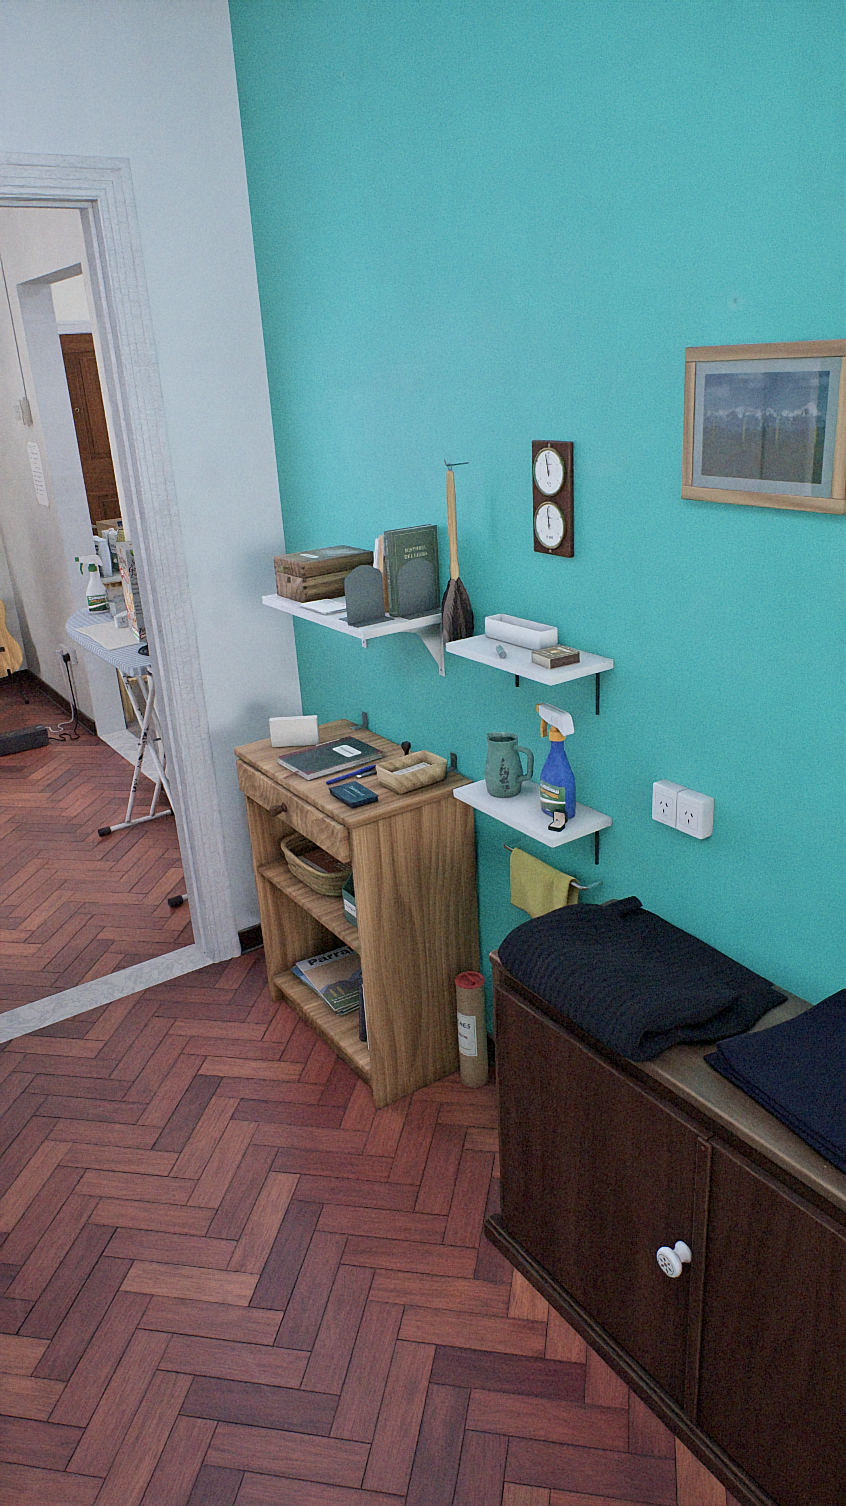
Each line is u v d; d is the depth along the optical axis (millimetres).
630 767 1990
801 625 1585
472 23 1849
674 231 1599
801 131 1389
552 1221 1946
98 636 3644
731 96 1462
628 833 2043
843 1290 1356
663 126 1569
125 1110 2613
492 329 2008
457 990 2534
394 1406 1836
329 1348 1952
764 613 1637
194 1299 2071
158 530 2761
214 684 2983
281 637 3065
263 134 2531
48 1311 2064
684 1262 1631
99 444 8153
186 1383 1900
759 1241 1470
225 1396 1872
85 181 2436
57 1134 2545
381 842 2340
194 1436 1805
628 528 1837
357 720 2886
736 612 1683
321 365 2573
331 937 3073
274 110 2462
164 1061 2790
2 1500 1721
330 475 2672
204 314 2684
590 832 2045
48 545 5212
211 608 2915
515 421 2019
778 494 1540
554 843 1994
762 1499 1607
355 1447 1771
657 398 1709
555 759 2040
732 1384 1606
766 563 1610
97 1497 1716
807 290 1439
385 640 2647
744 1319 1542
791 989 1787
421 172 2068
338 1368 1912
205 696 2977
